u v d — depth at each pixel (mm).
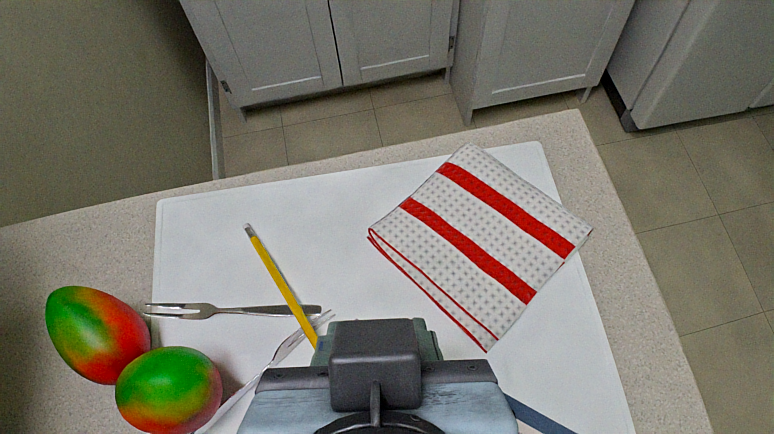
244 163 1591
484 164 460
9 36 609
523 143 484
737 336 1276
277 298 432
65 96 734
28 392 410
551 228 428
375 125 1625
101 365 356
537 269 417
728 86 1324
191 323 427
